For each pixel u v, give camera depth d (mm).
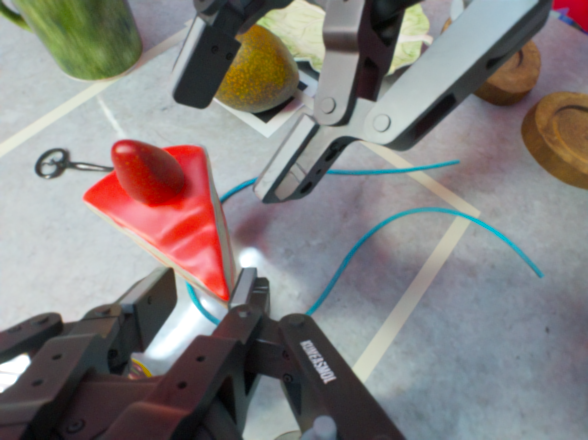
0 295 224
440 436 213
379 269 257
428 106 86
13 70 308
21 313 221
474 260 267
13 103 292
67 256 240
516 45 88
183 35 346
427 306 248
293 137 110
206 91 153
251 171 284
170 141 289
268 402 213
